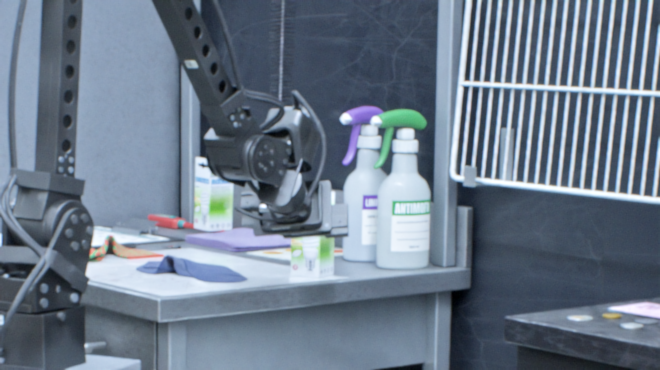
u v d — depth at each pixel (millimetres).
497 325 2725
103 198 3248
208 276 2591
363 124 2920
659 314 2003
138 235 3061
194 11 2175
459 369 2802
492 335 2736
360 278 2623
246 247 2917
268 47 3096
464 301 2776
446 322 2762
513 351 2704
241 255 2856
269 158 2304
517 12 2623
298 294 2555
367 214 2774
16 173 2024
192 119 3232
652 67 2436
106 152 3237
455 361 2807
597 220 2543
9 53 3091
